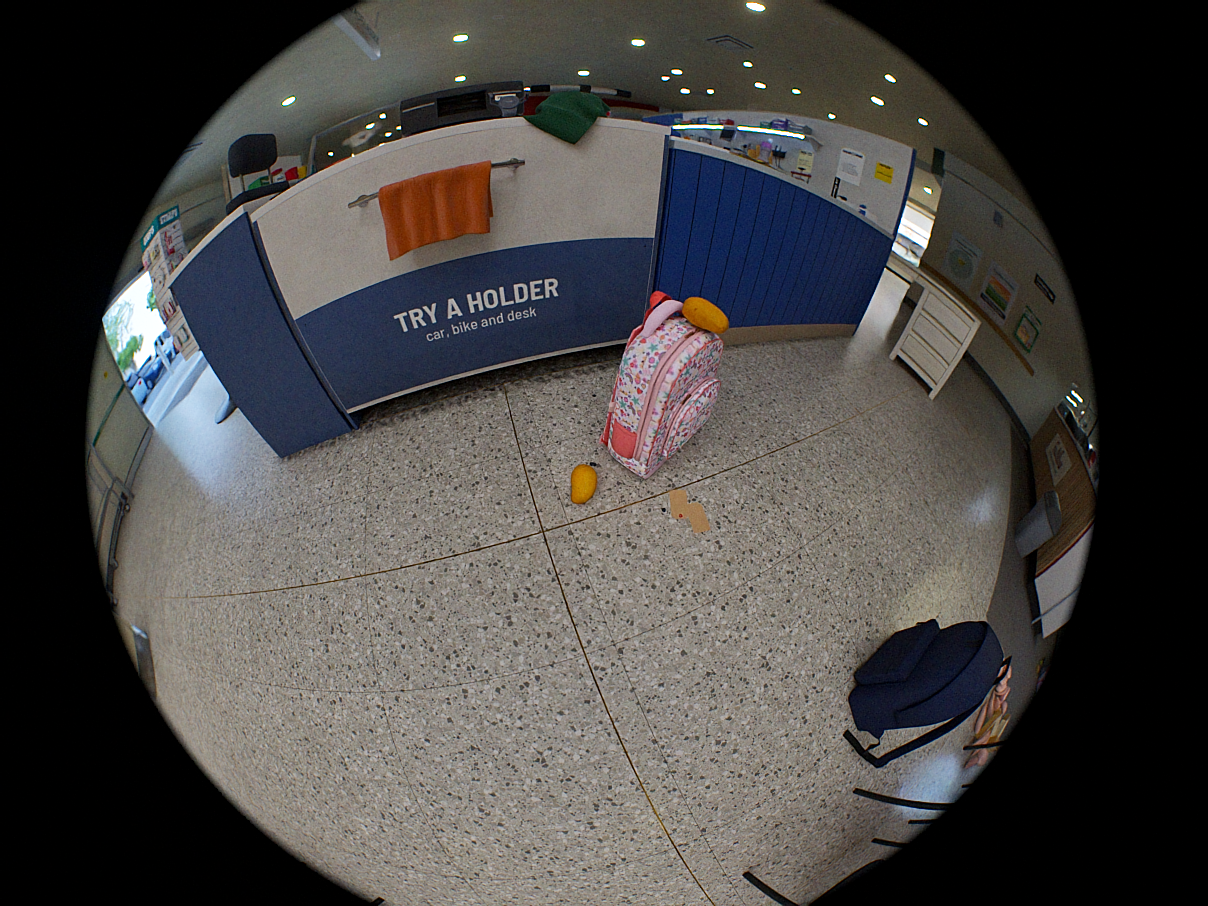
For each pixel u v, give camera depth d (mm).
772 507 818
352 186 406
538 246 754
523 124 457
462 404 1056
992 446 1052
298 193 326
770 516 800
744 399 1108
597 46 1862
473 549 732
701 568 713
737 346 1351
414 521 768
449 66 1868
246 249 327
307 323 606
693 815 309
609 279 914
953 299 842
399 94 2336
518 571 704
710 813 306
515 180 581
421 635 580
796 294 1208
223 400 1166
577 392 1098
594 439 965
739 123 1496
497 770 393
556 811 332
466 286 771
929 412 1189
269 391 671
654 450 752
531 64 2505
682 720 482
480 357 977
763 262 1016
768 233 904
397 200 461
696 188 719
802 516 796
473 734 445
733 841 225
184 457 815
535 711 497
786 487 861
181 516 573
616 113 5446
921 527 729
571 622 632
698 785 367
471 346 932
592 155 577
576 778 395
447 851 191
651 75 3062
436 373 954
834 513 797
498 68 2464
